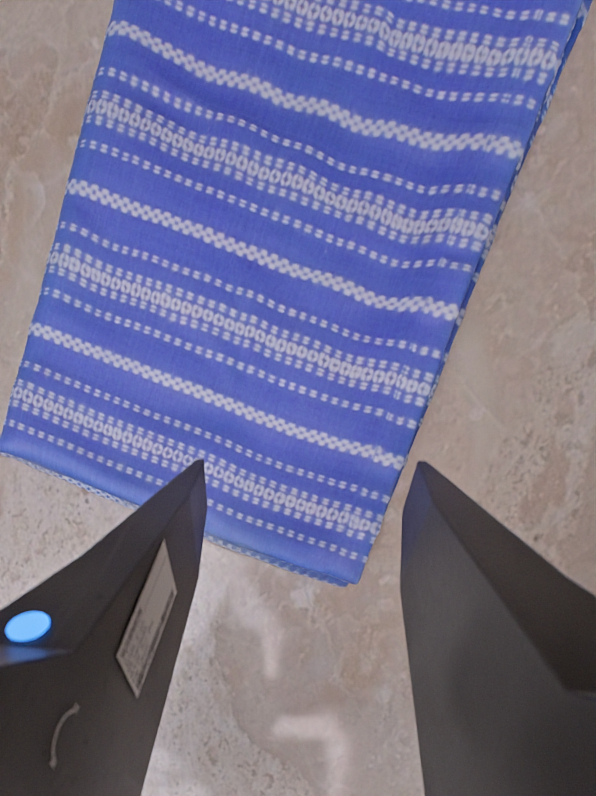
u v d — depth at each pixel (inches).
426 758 3.11
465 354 7.26
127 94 6.82
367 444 7.00
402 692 7.98
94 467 7.53
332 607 7.92
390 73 6.54
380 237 6.82
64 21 7.24
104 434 7.55
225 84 6.82
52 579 2.52
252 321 7.06
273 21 6.61
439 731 2.90
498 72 6.24
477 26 6.25
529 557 2.40
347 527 7.07
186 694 8.36
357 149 6.77
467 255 6.50
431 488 2.99
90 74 7.29
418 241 6.71
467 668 2.52
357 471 7.08
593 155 6.79
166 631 3.25
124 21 6.71
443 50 6.39
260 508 7.42
